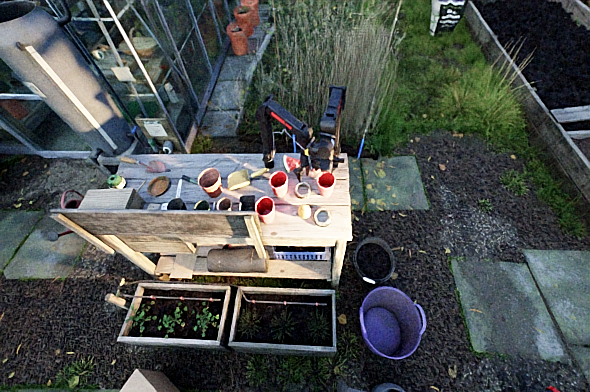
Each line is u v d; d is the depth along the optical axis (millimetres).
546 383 1630
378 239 1920
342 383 1431
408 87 3119
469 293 1918
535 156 2542
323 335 1600
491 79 3091
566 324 1788
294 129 1220
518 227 2173
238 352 1807
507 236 2135
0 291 2163
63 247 2337
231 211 1190
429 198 2375
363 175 2558
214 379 1731
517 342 1743
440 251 2103
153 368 1789
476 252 2079
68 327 1974
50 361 1864
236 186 1461
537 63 2837
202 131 3047
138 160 1623
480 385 1634
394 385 1515
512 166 2507
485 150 2634
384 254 1890
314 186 1489
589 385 1622
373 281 1782
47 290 2138
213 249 1820
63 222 1290
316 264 1856
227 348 1734
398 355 1567
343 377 1690
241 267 1749
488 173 2481
